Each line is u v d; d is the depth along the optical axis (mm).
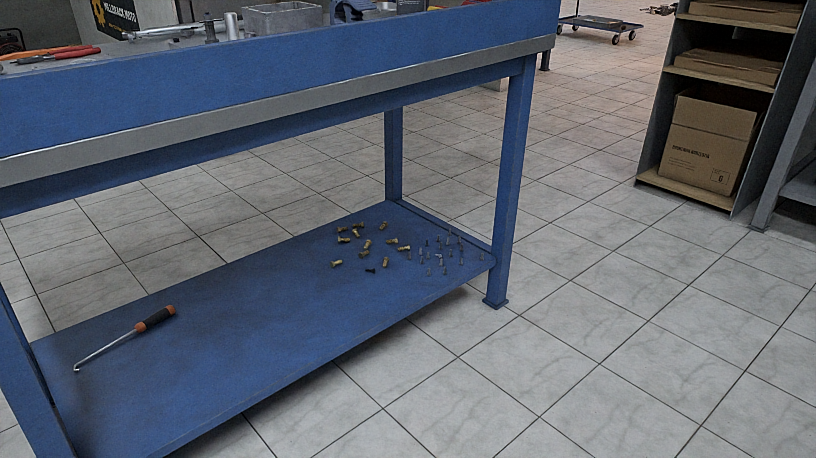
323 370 1614
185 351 1400
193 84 849
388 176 2076
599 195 2592
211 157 958
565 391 1544
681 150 2517
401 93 1198
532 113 3611
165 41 1337
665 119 2605
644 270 2057
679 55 2372
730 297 1915
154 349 1406
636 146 3116
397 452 1372
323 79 1004
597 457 1360
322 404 1504
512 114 1528
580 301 1896
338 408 1492
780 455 1365
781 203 2523
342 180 2731
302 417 1466
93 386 1298
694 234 2282
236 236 2269
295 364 1360
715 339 1730
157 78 810
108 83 769
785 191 2197
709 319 1813
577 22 5635
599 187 2663
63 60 1173
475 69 1329
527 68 1453
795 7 2105
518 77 1471
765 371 1611
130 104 799
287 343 1425
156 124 835
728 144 2365
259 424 1446
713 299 1905
